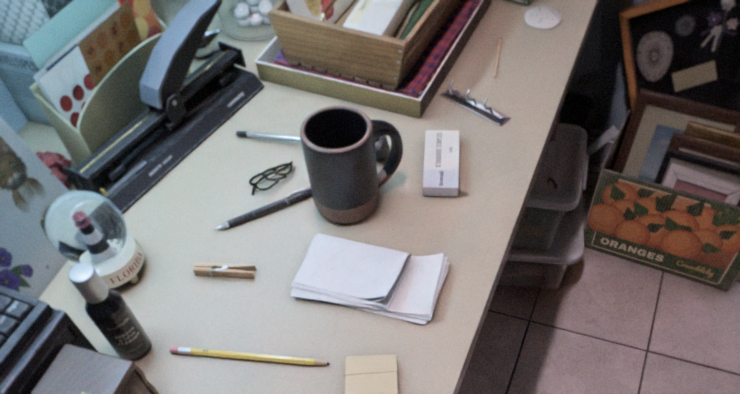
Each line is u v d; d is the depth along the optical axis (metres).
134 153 0.828
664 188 1.555
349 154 0.686
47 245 0.736
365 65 0.856
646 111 1.661
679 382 1.593
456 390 0.679
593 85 1.816
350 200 0.740
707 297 1.725
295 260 0.753
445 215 0.784
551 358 1.637
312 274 0.728
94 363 0.599
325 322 0.706
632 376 1.605
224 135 0.869
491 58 0.943
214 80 0.884
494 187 0.807
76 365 0.598
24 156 0.703
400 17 0.891
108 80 0.792
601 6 1.634
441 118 0.877
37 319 0.593
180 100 0.829
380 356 0.671
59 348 0.616
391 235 0.770
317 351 0.687
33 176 0.714
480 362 1.636
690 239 1.645
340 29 0.827
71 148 0.807
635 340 1.659
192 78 0.872
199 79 0.856
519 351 1.652
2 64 0.814
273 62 0.921
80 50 0.735
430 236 0.767
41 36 0.730
